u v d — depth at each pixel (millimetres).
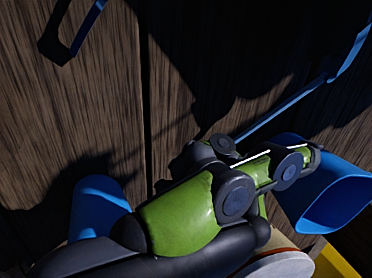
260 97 232
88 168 242
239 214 108
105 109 208
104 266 86
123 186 267
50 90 189
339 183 242
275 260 263
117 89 199
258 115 244
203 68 203
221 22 184
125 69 191
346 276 983
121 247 91
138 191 276
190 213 93
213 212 96
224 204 99
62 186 250
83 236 173
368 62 231
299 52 211
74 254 88
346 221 238
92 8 146
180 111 223
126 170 254
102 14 166
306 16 193
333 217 247
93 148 229
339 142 293
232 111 235
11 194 244
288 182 115
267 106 240
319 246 794
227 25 186
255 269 266
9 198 246
